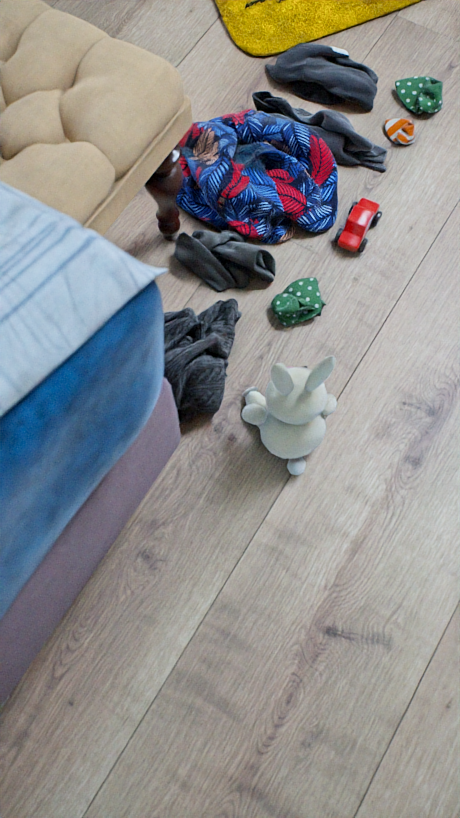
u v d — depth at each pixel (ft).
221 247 4.268
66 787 3.412
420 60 5.041
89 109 3.239
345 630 3.667
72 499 2.432
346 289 4.383
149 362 2.400
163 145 3.526
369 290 4.381
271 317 4.314
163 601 3.718
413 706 3.540
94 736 3.490
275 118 4.591
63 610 3.227
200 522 3.867
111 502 3.037
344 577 3.763
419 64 5.028
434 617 3.691
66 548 2.821
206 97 4.922
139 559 3.795
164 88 3.330
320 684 3.575
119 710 3.532
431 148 4.767
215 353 4.061
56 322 1.981
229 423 4.070
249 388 4.042
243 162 4.411
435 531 3.850
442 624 3.679
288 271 4.429
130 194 3.480
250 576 3.764
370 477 3.957
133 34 5.127
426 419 4.080
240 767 3.442
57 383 2.052
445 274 4.421
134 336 2.202
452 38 5.114
